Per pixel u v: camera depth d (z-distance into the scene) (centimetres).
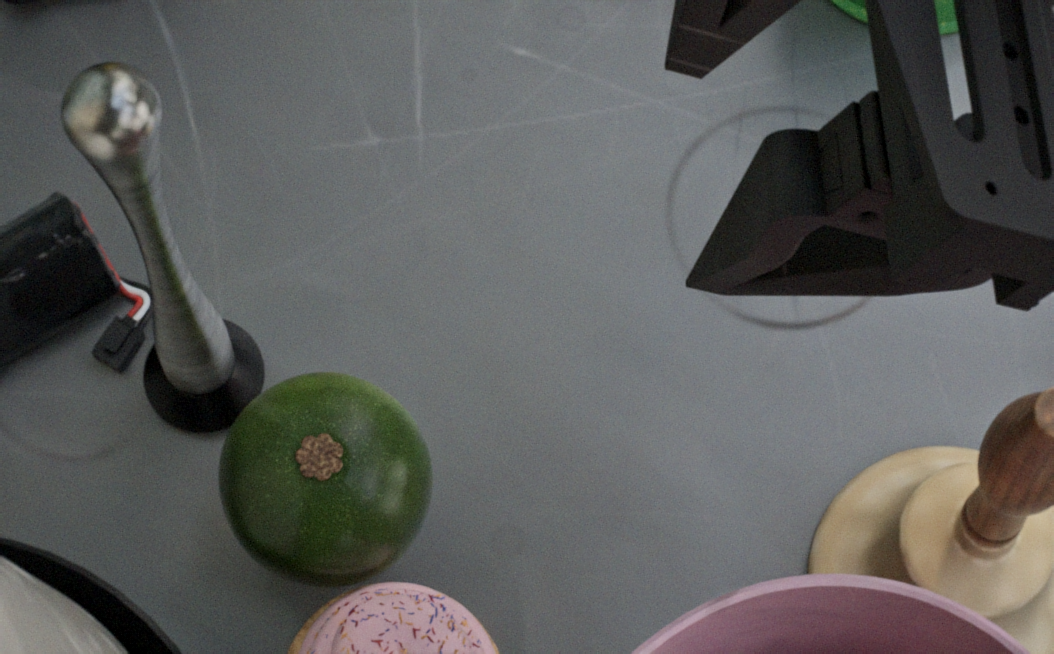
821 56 76.0
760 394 72.3
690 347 72.7
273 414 65.5
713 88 75.6
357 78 75.5
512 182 74.4
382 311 72.9
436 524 70.8
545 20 76.3
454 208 74.1
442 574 70.3
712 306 73.2
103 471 71.1
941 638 52.4
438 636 64.1
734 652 55.2
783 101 75.5
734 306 73.2
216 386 70.1
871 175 44.9
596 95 75.4
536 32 76.1
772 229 46.3
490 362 72.4
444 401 72.0
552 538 70.7
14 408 71.7
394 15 76.2
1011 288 44.6
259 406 66.1
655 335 72.8
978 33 44.2
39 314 70.7
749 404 72.2
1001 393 72.4
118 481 71.0
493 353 72.5
